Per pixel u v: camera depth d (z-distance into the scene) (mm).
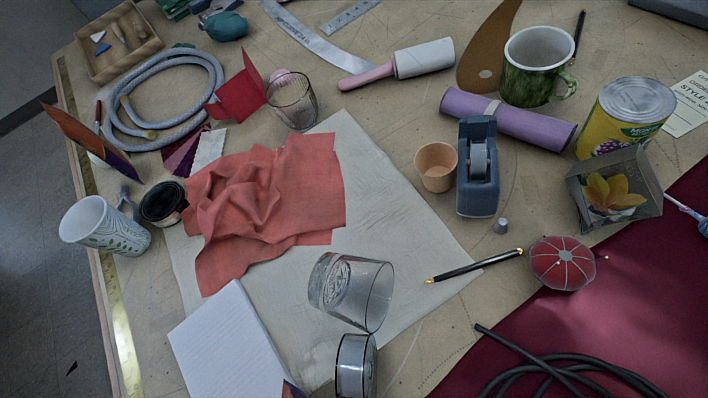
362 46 752
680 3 565
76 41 1026
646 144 442
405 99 646
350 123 650
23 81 2518
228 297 515
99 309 584
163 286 574
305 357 463
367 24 785
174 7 976
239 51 857
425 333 442
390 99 656
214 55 874
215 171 632
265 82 774
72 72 1003
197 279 542
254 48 848
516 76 521
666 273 412
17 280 1898
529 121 513
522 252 453
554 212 478
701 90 512
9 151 2537
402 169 572
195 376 474
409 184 543
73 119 595
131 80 888
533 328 417
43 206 2145
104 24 1087
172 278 578
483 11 710
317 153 598
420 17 750
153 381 500
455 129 585
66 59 1052
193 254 590
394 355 439
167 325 538
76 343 1615
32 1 2269
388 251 507
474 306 444
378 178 573
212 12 981
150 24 1033
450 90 579
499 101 545
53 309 1743
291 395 402
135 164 742
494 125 488
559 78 518
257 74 745
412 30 736
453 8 737
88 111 885
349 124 649
